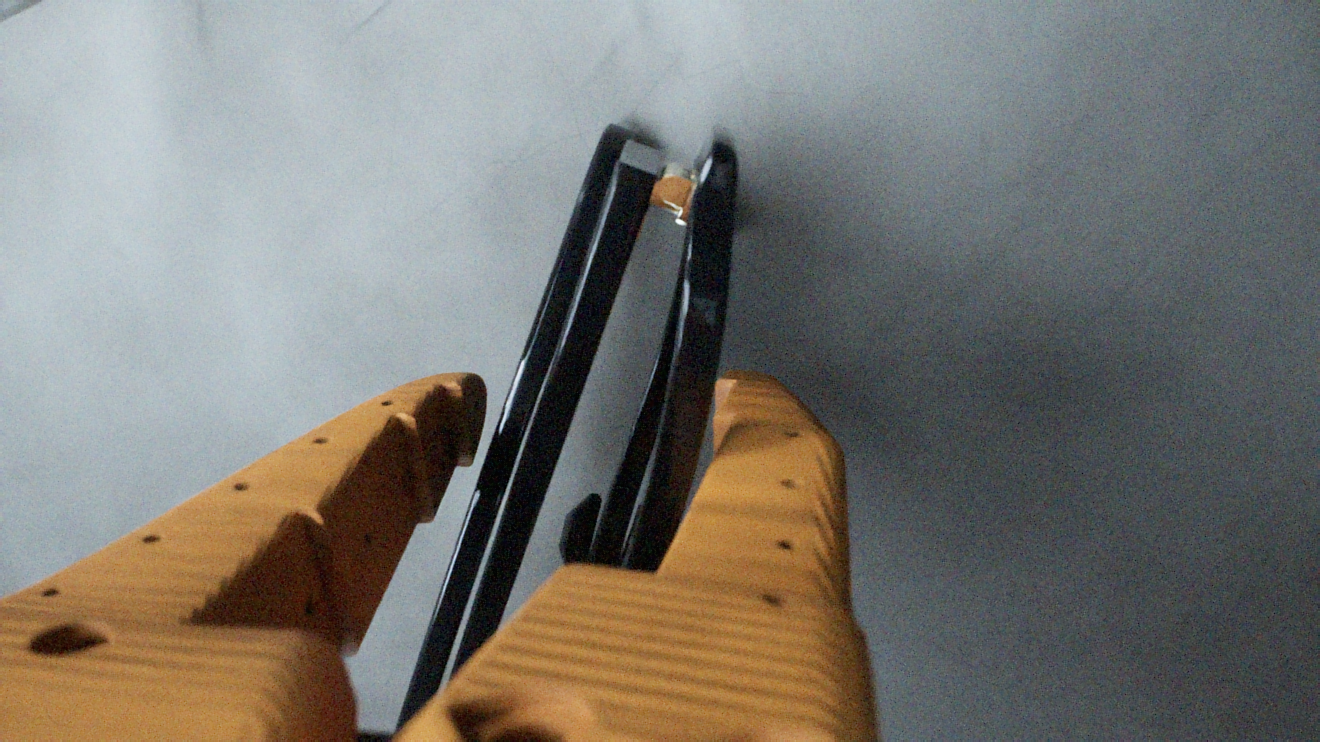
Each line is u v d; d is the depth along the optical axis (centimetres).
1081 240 11.7
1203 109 10.8
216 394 14.5
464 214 12.7
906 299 12.3
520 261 12.8
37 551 16.7
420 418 9.7
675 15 11.2
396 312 13.5
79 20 12.2
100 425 15.2
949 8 10.8
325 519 7.9
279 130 12.5
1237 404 12.3
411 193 12.6
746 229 12.2
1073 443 12.8
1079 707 14.8
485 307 13.2
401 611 15.9
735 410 9.4
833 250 12.2
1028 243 11.8
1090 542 13.5
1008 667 14.6
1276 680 14.1
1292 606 13.4
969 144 11.4
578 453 14.0
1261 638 13.8
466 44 11.7
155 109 12.6
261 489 8.1
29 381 15.0
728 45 11.3
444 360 13.7
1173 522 13.1
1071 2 10.5
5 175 13.4
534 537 14.8
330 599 8.2
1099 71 10.8
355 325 13.6
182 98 12.5
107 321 14.2
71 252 13.8
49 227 13.7
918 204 11.8
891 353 12.7
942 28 10.9
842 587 6.7
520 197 12.5
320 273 13.4
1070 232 11.6
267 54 12.1
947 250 12.0
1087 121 11.1
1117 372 12.3
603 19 11.3
